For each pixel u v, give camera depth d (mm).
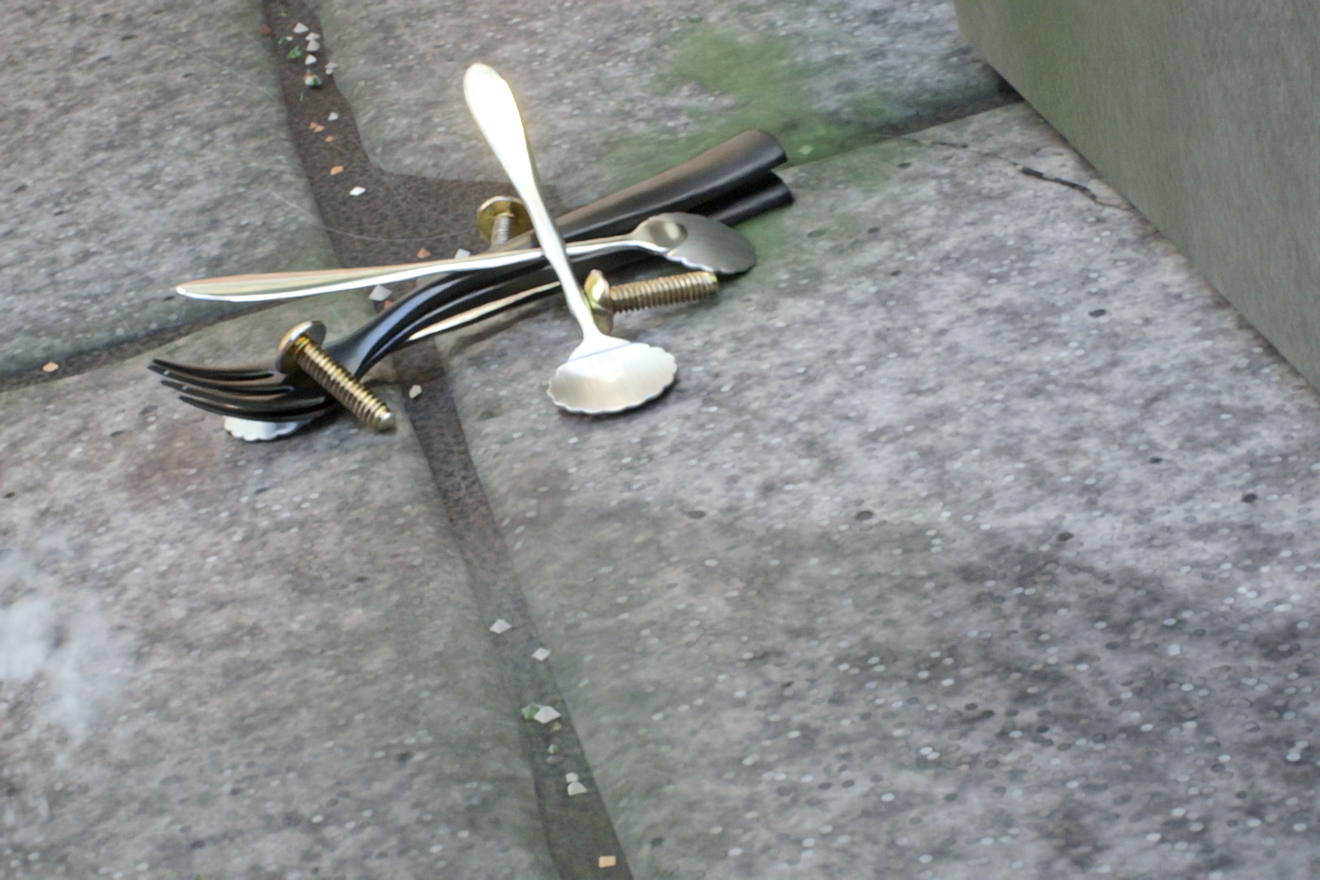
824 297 655
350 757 532
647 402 629
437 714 538
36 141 851
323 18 898
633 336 658
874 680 519
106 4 951
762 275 672
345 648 565
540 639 560
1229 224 583
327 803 520
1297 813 461
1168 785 475
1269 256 565
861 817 485
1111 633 516
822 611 543
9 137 859
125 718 559
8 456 671
